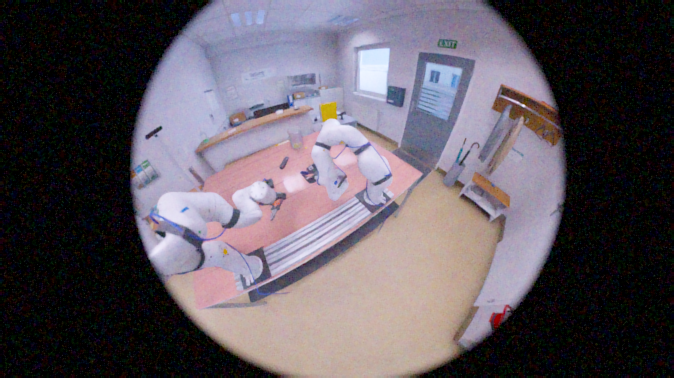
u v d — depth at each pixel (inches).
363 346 22.49
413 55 64.38
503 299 15.86
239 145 53.70
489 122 46.84
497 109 40.25
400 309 31.83
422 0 31.19
